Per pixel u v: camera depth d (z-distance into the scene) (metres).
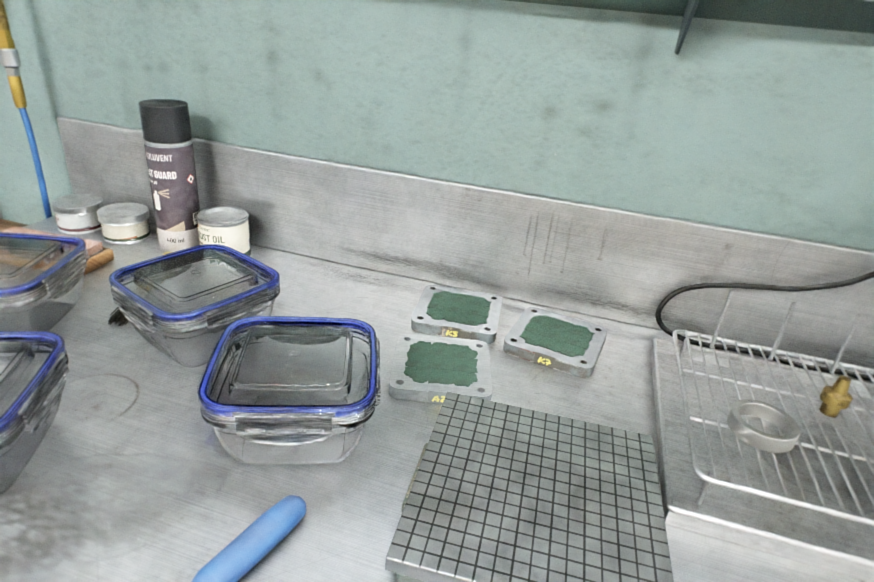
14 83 0.878
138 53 0.869
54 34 0.898
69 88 0.933
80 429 0.537
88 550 0.427
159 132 0.798
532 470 0.487
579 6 0.672
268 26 0.792
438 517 0.435
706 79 0.665
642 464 0.504
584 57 0.693
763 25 0.628
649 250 0.752
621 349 0.741
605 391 0.657
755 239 0.708
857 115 0.637
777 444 0.508
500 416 0.547
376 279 0.864
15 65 0.867
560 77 0.710
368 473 0.517
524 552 0.414
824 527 0.500
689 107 0.682
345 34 0.765
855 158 0.655
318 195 0.862
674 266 0.751
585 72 0.699
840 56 0.619
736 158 0.691
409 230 0.842
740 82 0.657
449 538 0.419
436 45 0.737
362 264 0.891
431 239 0.838
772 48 0.634
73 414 0.554
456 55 0.735
